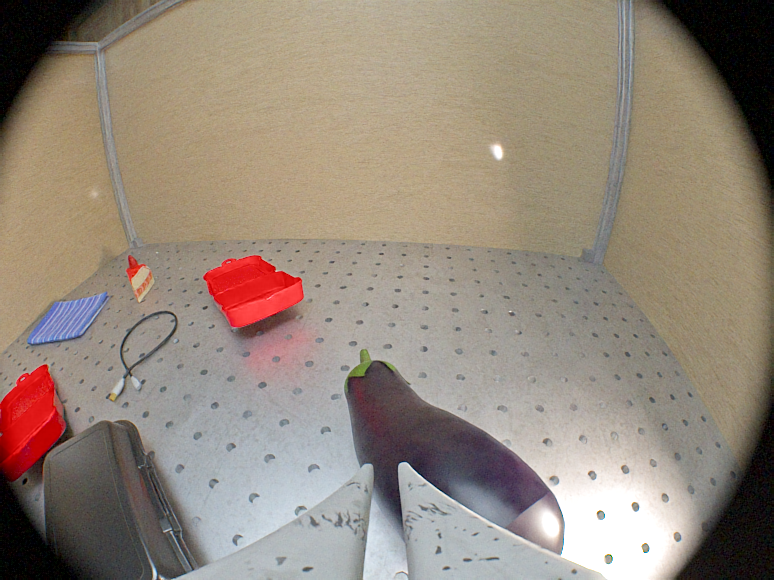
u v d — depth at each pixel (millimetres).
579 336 425
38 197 448
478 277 591
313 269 635
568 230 646
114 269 712
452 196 661
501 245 704
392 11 442
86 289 615
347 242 749
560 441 278
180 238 837
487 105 532
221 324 481
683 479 184
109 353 405
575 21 365
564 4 349
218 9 444
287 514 230
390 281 585
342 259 670
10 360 345
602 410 301
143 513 154
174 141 659
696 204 292
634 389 316
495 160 597
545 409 319
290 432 313
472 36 449
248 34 490
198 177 716
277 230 776
